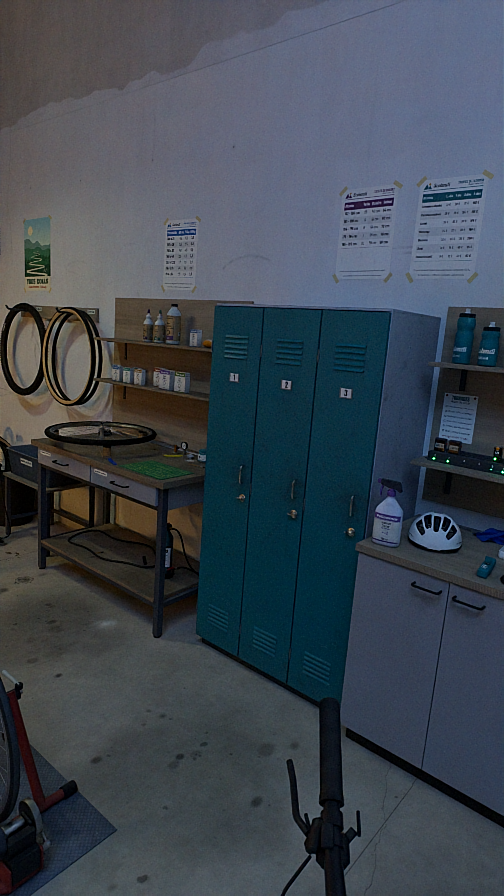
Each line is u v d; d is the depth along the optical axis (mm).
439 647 2046
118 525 4228
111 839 1863
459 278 2436
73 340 4352
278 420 2526
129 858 1801
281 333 2465
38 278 4575
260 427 2597
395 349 2217
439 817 2049
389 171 2589
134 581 3268
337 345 2285
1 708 1628
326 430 2368
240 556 2765
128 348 3905
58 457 3497
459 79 2353
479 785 2003
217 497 2824
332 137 2756
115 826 1912
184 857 1819
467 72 2331
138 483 3012
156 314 3684
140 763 2196
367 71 2607
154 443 3861
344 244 2773
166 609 3416
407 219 2558
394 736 2206
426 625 2069
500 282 2333
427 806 2094
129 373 3693
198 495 3155
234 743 2342
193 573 3436
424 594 2062
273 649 2689
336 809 738
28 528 4562
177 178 3459
